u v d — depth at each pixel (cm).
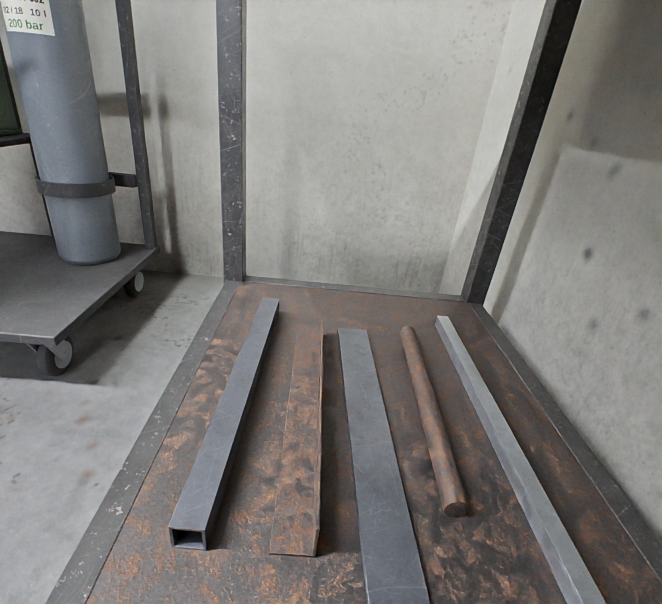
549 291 69.2
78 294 80.8
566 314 64.0
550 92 62.8
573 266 63.3
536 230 75.0
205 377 51.9
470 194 109.7
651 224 49.0
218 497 34.7
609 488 42.2
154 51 97.4
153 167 110.9
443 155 109.4
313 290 79.0
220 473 35.6
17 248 98.1
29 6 68.5
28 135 92.1
